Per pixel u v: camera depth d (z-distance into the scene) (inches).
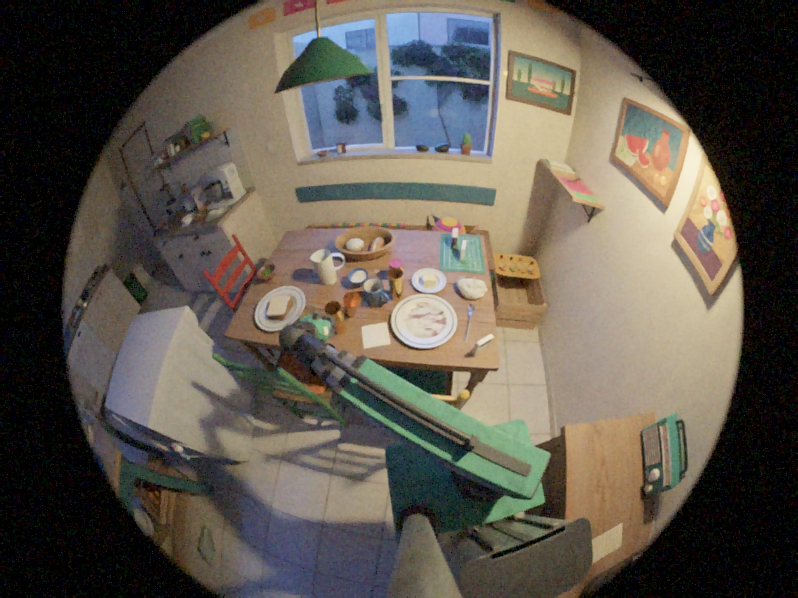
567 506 16.89
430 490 17.78
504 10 20.74
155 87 25.52
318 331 26.45
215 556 28.80
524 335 70.83
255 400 60.34
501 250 78.40
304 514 42.95
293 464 50.76
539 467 13.20
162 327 34.70
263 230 77.06
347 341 37.89
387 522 42.62
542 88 36.01
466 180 61.53
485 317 39.55
